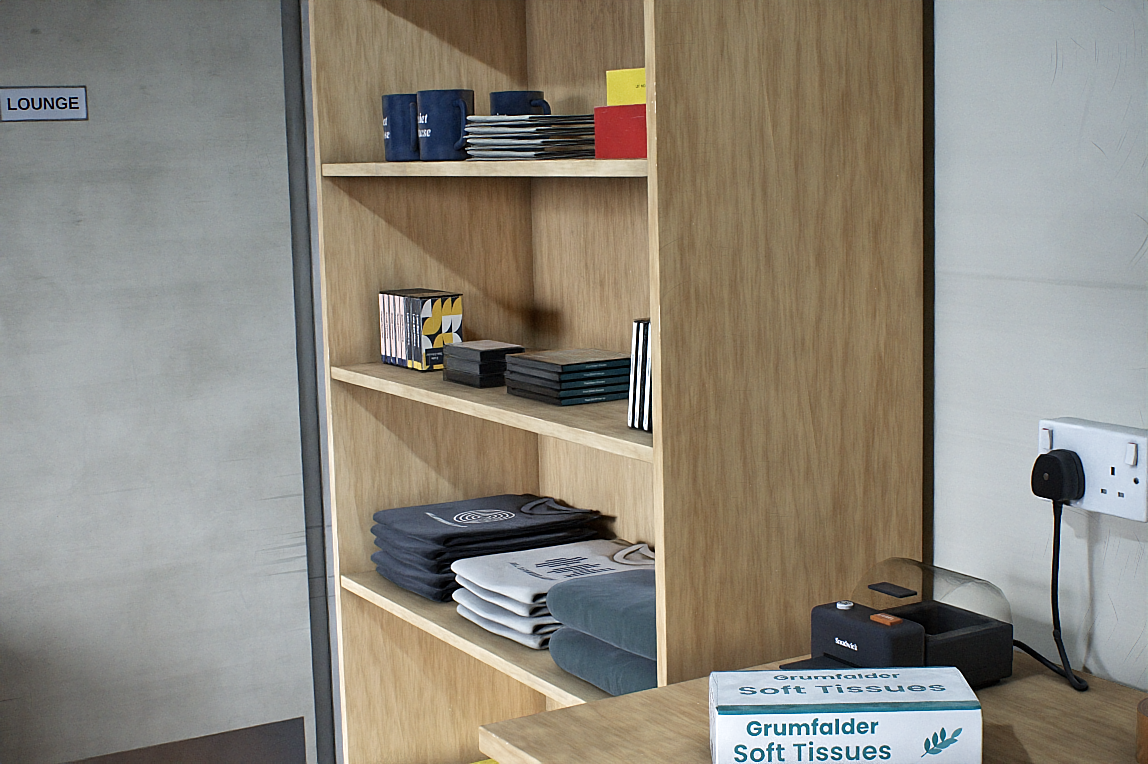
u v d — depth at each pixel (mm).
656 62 1711
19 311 3357
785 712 1457
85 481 3461
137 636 3551
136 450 3508
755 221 1794
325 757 3859
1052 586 1730
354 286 2543
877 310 1892
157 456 3533
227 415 3601
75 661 3489
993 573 1898
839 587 1907
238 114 3542
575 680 2041
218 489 3608
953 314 1916
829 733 1457
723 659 1835
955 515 1944
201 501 3592
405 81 2549
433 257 2604
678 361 1763
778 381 1832
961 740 1456
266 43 3556
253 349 3615
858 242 1868
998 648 1719
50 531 3435
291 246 3634
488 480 2695
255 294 3604
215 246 3548
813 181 1827
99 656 3514
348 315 2543
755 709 1460
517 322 2691
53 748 3484
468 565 2296
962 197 1886
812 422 1862
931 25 1902
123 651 3539
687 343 1766
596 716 1669
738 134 1771
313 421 3757
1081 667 1795
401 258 2577
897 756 1459
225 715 3670
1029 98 1784
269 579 3689
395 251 2571
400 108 2430
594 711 1684
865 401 1897
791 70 1797
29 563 3420
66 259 3393
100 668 3518
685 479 1783
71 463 3442
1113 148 1693
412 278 2590
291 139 3661
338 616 2597
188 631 3607
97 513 3481
